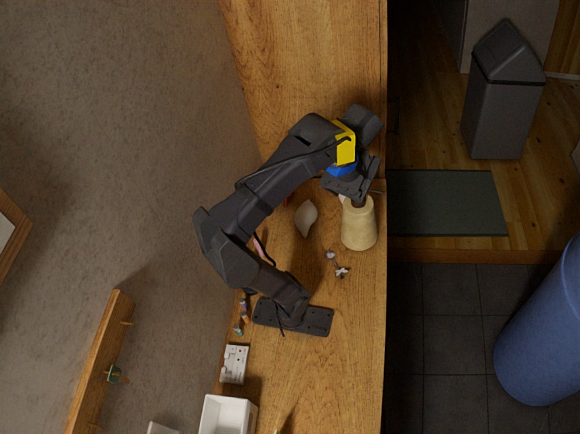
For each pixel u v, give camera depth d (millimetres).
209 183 824
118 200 509
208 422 734
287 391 819
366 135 628
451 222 2031
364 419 754
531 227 1925
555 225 1902
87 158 439
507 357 1368
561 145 2275
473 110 2139
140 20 519
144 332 573
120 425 488
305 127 580
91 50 422
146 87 559
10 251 307
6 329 310
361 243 997
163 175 631
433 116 2621
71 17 375
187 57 685
